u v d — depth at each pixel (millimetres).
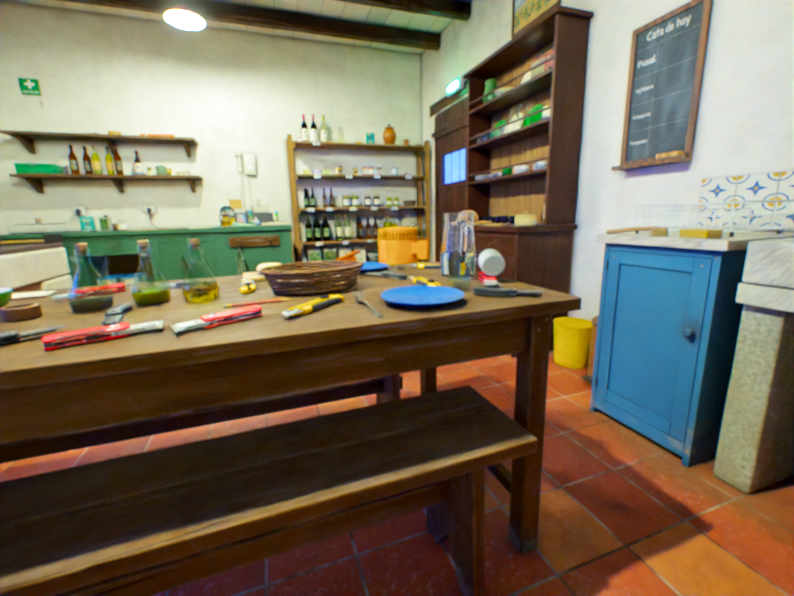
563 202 2337
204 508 658
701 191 1693
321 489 696
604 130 2148
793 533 1076
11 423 593
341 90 4147
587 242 2338
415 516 1174
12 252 1972
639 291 1482
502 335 892
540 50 2530
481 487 835
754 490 1226
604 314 1642
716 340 1271
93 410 629
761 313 1139
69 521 637
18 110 3278
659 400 1444
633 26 1929
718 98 1604
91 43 3358
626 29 1966
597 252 2273
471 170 3160
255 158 3984
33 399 597
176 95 3644
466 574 900
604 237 1577
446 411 959
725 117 1586
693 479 1300
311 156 4172
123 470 765
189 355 605
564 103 2203
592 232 2295
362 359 780
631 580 953
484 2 3115
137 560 576
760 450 1188
